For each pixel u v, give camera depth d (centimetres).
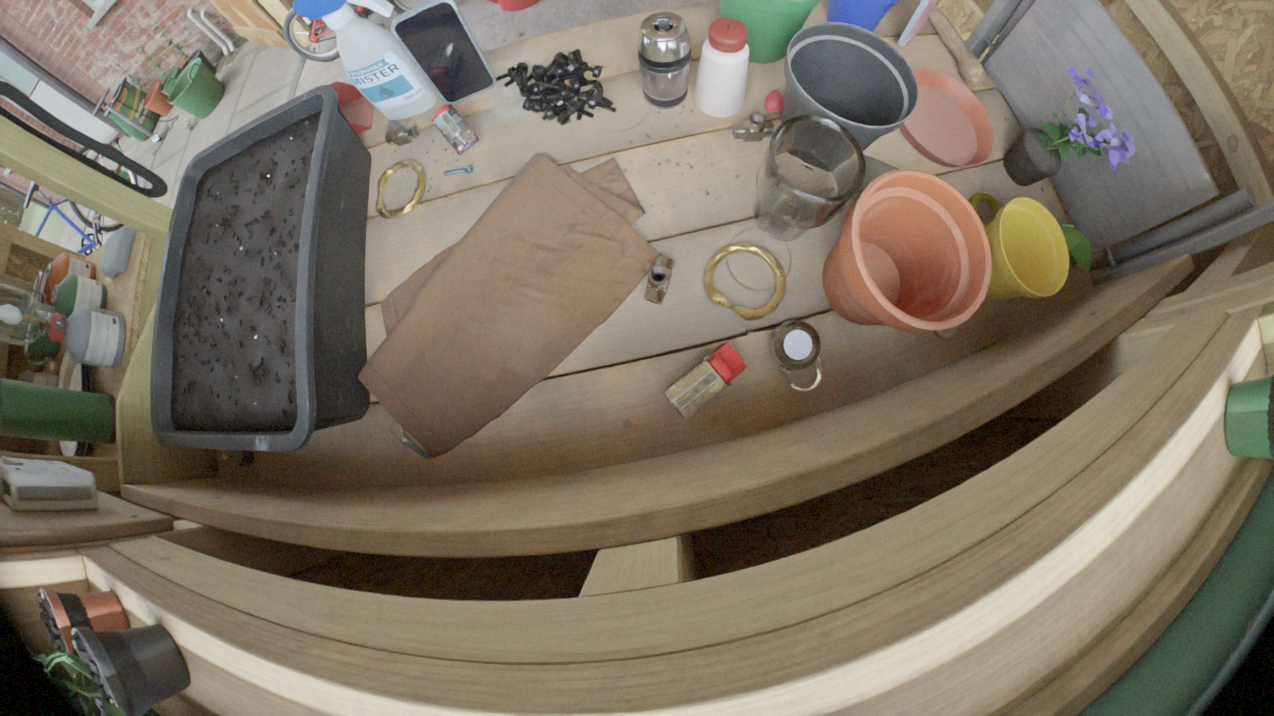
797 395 34.1
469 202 43.3
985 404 19.0
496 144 45.6
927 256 32.0
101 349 27.1
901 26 48.4
